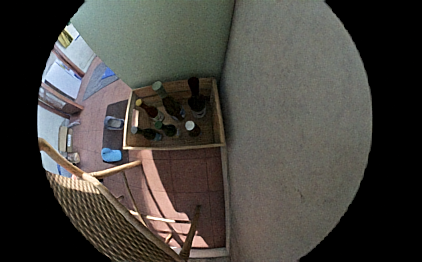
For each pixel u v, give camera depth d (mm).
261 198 125
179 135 486
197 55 280
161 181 456
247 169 202
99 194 84
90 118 557
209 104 567
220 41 230
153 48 221
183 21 158
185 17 148
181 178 465
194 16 148
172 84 377
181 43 226
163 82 394
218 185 455
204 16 150
